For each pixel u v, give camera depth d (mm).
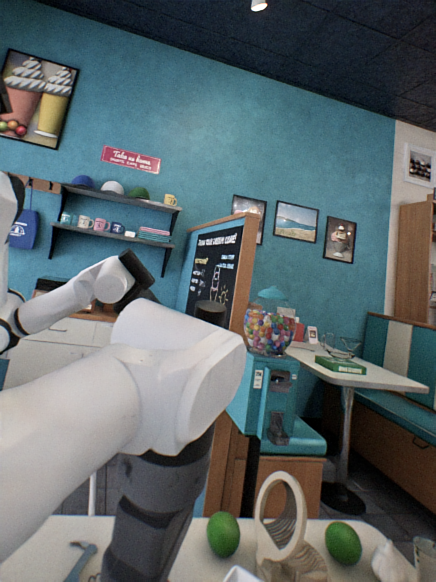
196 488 305
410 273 3349
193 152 3106
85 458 189
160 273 2870
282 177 3318
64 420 186
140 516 301
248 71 3387
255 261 3116
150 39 3152
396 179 3694
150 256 2868
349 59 2984
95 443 195
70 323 2208
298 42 2882
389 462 2337
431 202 3297
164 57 3164
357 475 2392
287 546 503
